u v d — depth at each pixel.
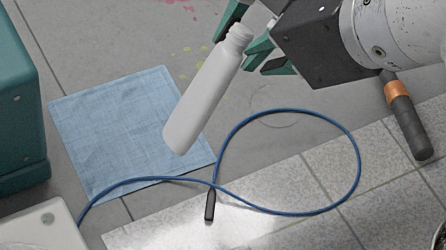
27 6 1.373
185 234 1.194
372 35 0.826
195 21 1.376
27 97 1.080
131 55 1.337
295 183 1.242
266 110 1.295
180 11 1.384
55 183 1.223
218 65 1.023
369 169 1.260
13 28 1.095
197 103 1.033
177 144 1.045
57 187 1.221
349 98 1.321
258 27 1.377
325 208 1.221
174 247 1.184
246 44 1.026
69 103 1.288
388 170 1.261
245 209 1.218
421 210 1.232
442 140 1.291
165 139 1.059
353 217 1.221
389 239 1.207
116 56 1.335
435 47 0.793
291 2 0.987
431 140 1.290
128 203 1.215
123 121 1.278
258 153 1.265
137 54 1.339
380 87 1.334
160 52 1.343
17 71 1.060
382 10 0.813
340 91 1.326
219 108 1.299
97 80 1.311
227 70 1.020
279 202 1.226
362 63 0.866
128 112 1.286
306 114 1.302
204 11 1.386
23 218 1.125
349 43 0.856
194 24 1.373
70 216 1.132
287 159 1.261
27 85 1.065
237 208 1.218
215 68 1.025
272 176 1.246
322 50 0.898
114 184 1.220
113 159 1.244
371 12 0.823
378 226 1.216
